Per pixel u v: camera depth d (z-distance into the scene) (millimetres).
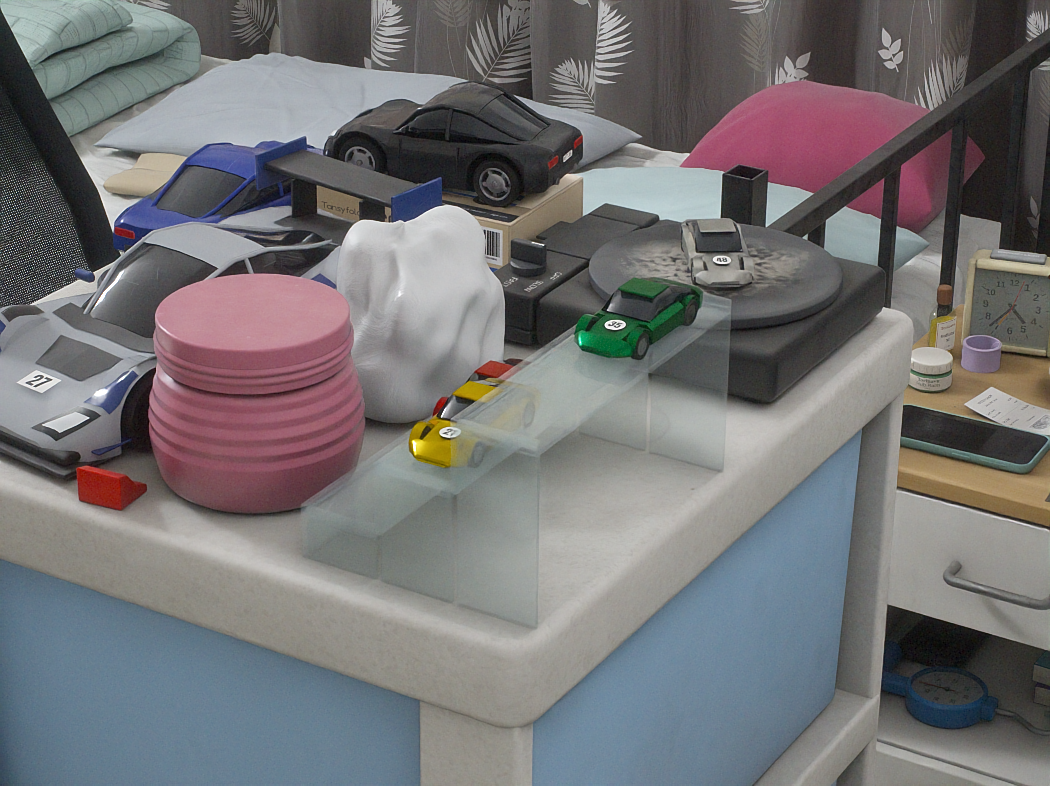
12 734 1282
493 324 1266
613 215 1407
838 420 1297
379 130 1399
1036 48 2990
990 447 2467
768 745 1370
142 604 1161
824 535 1363
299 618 1112
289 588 1109
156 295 1247
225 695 1189
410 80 3457
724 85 3486
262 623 1125
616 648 1167
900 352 1352
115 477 1153
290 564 1117
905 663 2724
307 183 1360
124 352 1229
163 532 1143
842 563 1398
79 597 1216
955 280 3113
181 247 1268
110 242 2473
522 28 3639
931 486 2433
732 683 1302
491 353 1264
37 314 1256
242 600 1126
